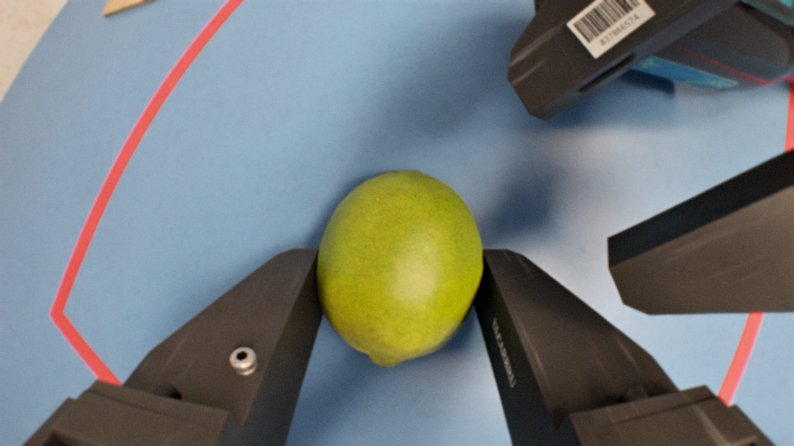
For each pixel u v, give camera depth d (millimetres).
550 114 75
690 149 137
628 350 59
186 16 173
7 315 150
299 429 130
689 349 121
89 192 158
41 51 189
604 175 139
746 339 118
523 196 140
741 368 115
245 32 165
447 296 86
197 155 154
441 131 147
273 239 144
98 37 181
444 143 146
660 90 144
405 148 147
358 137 149
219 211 148
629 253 58
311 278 100
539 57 59
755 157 133
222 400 51
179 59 167
